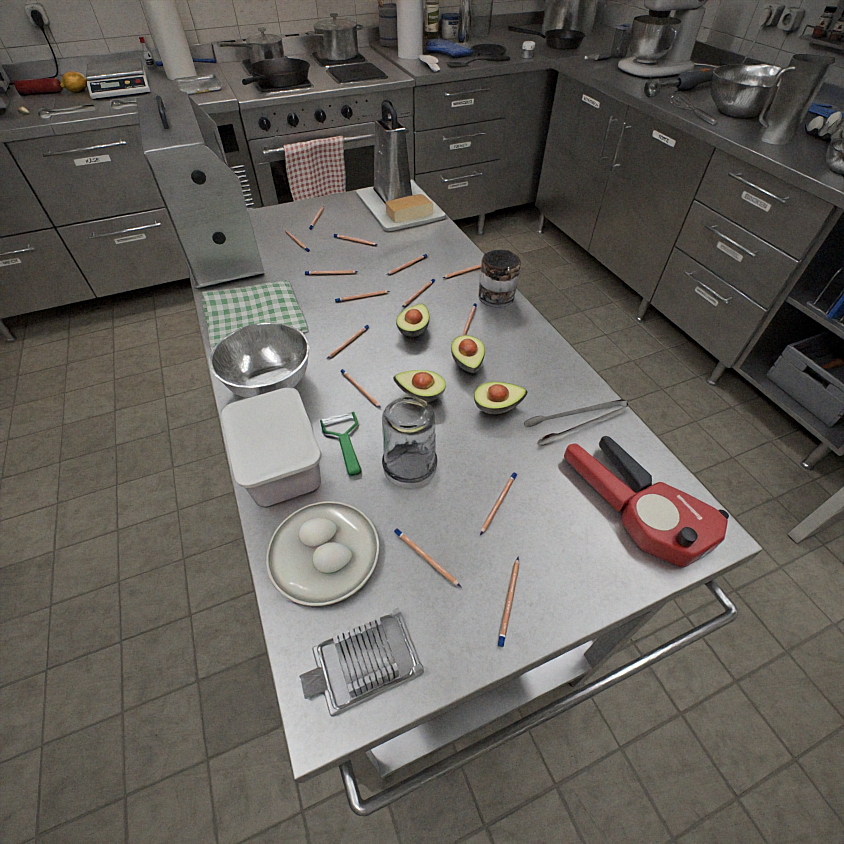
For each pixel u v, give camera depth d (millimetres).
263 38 2243
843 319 1676
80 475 1883
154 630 1507
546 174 2767
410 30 2324
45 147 1898
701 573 692
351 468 795
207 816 1216
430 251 1247
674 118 1907
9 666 1439
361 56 2427
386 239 1286
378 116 2302
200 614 1540
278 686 598
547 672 1215
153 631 1505
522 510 758
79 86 2061
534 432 860
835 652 1465
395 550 715
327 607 661
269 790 1250
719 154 1807
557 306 2580
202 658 1455
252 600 1570
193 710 1367
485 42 2622
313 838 1189
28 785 1255
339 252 1245
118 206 2137
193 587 1596
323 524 695
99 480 1868
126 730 1335
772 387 1952
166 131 972
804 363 1827
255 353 959
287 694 593
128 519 1758
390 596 671
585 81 2266
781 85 1619
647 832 1196
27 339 2407
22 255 2122
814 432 1813
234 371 927
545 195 2833
